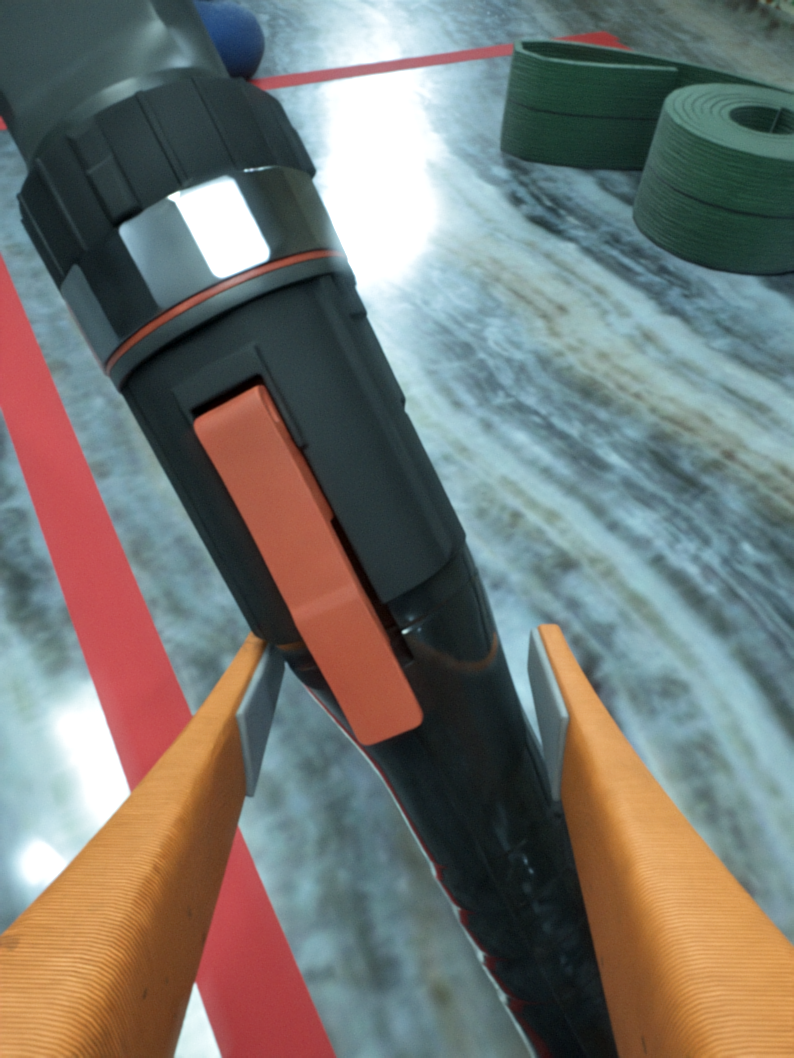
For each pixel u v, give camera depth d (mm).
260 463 82
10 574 242
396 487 89
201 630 232
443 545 92
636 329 352
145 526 258
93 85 81
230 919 179
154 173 78
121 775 201
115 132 77
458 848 100
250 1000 169
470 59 586
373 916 181
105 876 64
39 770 201
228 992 169
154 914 63
